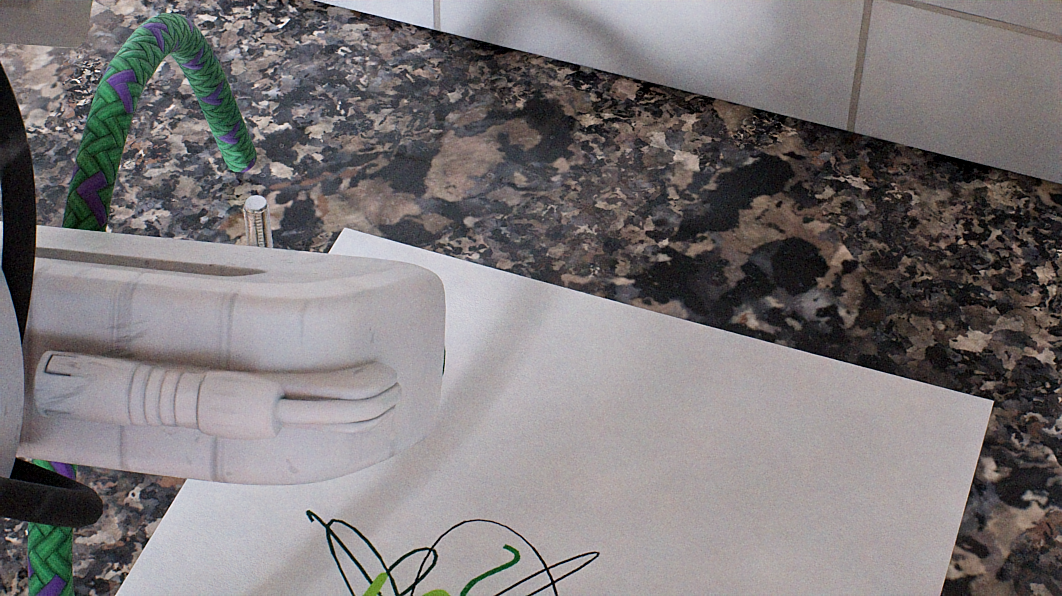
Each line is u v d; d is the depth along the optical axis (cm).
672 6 68.4
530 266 64.1
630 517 56.8
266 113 68.8
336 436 36.9
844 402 60.5
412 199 66.0
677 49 69.5
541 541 55.9
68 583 46.2
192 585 54.0
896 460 58.9
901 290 64.2
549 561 55.4
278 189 66.0
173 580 54.0
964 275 64.9
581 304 62.9
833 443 59.2
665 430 59.3
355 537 55.6
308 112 69.0
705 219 66.2
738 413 59.9
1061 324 63.5
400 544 55.5
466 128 68.8
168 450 36.1
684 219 66.1
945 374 61.6
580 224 65.6
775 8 67.2
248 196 65.7
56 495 30.4
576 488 57.4
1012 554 56.5
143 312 36.0
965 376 61.6
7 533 54.8
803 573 55.6
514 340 61.6
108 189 48.1
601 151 68.3
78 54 70.6
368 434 38.0
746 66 69.1
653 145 68.7
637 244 65.1
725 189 67.3
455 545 55.6
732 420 59.7
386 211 65.6
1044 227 66.8
